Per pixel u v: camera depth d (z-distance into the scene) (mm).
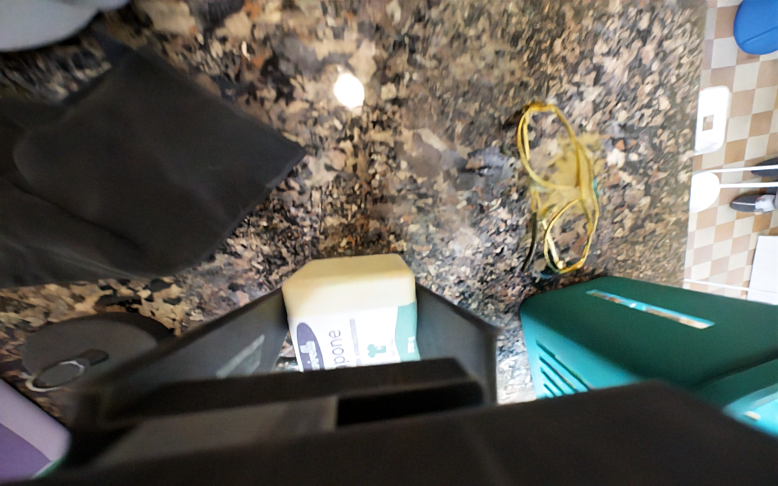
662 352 75
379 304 77
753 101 1195
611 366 81
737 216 1396
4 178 76
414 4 90
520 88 106
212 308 107
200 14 80
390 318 78
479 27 97
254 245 103
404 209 112
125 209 84
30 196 75
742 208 1286
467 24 96
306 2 84
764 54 1101
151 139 79
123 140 80
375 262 93
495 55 101
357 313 76
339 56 91
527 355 153
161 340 100
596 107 115
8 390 98
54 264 89
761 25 1000
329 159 100
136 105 76
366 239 112
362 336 78
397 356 83
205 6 80
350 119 97
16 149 71
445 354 56
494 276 131
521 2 97
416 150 105
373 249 114
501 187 118
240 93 88
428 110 102
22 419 98
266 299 60
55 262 88
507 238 126
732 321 83
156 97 78
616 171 128
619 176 129
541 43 103
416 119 102
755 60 1133
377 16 89
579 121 116
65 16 71
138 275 92
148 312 103
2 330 94
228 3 81
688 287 1487
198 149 84
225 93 87
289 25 85
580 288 133
